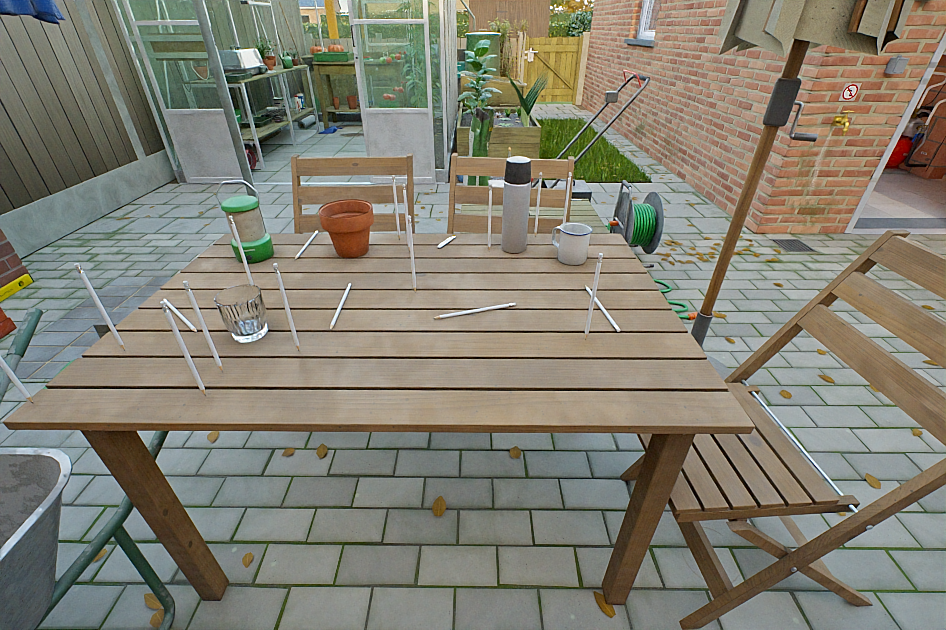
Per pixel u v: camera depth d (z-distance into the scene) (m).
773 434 1.020
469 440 1.569
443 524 1.306
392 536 1.275
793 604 1.121
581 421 0.688
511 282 1.059
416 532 1.285
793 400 1.728
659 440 0.799
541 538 1.267
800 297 2.378
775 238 3.031
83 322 2.206
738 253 2.834
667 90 4.519
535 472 1.456
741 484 0.910
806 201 2.975
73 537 1.277
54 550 0.787
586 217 2.675
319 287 1.044
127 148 3.694
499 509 1.350
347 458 1.505
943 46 2.472
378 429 0.692
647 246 2.721
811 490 0.897
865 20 0.962
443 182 4.130
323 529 1.293
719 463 0.954
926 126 3.978
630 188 2.495
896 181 4.102
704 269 2.652
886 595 1.138
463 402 0.724
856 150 2.792
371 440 1.570
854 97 2.619
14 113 2.779
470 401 0.725
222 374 0.785
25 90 2.849
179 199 3.777
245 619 1.099
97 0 3.395
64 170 3.121
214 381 0.769
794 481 0.915
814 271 2.623
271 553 1.235
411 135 3.877
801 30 1.020
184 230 3.202
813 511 0.893
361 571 1.195
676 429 0.684
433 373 0.784
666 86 4.547
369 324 0.914
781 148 2.846
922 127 3.998
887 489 1.395
